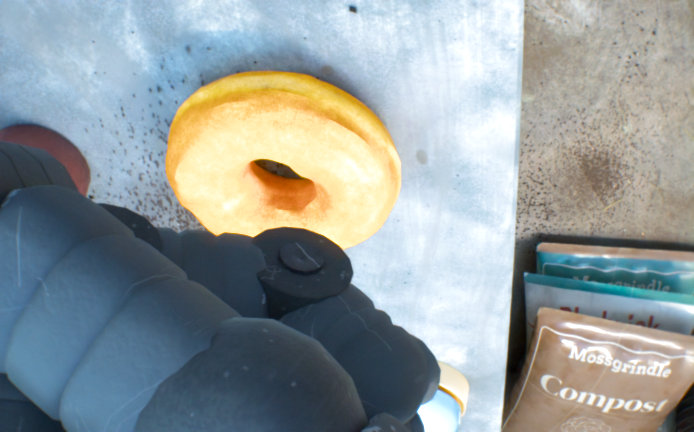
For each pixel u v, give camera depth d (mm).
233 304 88
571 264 1719
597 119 1475
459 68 332
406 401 85
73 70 365
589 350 1569
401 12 315
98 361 56
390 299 467
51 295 58
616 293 1647
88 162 414
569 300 1670
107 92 373
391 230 419
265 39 335
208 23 333
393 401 84
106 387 56
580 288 1669
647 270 1695
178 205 429
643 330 1550
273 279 89
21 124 399
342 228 364
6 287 58
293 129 325
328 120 325
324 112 325
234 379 55
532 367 1659
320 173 339
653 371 1561
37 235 59
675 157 1513
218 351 57
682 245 1704
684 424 1846
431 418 496
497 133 356
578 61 1381
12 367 59
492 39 318
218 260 89
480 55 325
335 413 57
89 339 57
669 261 1688
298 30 329
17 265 58
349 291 92
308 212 368
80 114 387
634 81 1392
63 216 61
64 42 352
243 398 54
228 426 53
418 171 383
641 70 1370
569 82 1420
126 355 56
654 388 1583
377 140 337
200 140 337
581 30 1330
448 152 370
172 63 353
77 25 343
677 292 1702
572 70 1398
